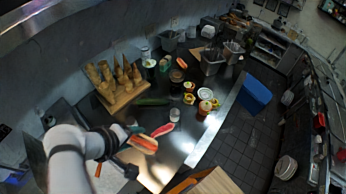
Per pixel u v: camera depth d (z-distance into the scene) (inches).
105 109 27.32
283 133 62.64
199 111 27.68
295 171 32.14
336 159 18.92
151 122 26.32
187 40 49.59
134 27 31.71
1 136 10.52
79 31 20.06
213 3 59.80
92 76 22.30
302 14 64.67
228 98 34.57
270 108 74.56
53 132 4.61
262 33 96.29
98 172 17.98
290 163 32.65
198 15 55.01
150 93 31.20
